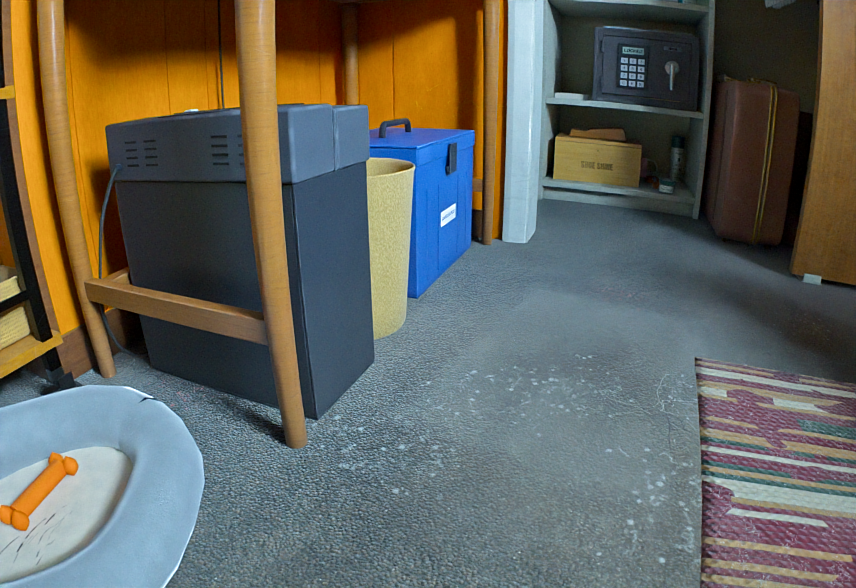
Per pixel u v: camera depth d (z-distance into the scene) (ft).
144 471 1.378
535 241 4.307
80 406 1.625
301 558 1.428
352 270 2.168
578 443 1.925
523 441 1.950
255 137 1.438
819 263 3.415
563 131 6.600
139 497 1.293
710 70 4.538
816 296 3.236
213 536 1.480
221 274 1.969
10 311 1.755
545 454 1.875
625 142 5.447
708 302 3.143
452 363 2.501
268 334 1.718
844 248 3.283
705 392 2.176
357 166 2.069
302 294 1.850
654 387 2.261
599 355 2.548
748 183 4.019
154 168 1.889
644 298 3.206
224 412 2.109
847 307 3.047
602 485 1.703
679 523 1.501
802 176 4.490
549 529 1.532
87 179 2.229
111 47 2.164
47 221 2.050
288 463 1.830
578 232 4.576
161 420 1.633
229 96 3.086
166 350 2.303
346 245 2.089
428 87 4.068
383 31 4.006
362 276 2.262
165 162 1.855
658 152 6.225
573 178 5.729
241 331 1.785
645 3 4.532
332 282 2.029
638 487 1.678
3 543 1.178
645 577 1.320
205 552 1.416
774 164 3.859
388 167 2.824
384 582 1.358
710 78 4.571
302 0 3.547
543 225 4.773
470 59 3.855
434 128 4.188
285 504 1.637
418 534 1.531
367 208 2.209
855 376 2.216
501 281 3.474
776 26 4.974
